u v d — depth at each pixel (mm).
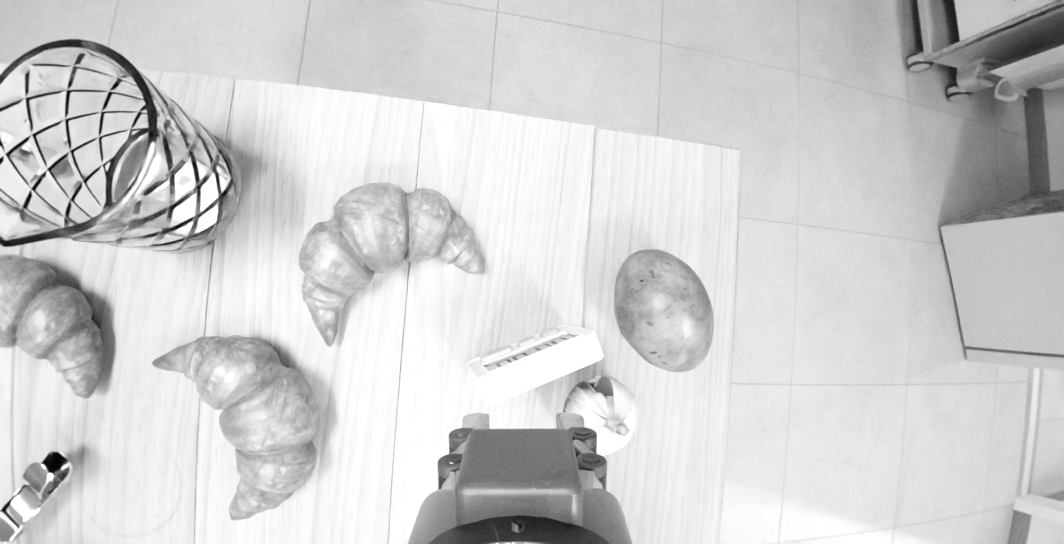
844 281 1509
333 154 392
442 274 405
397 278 397
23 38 1065
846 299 1508
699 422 445
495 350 397
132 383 352
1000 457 1639
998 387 1646
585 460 209
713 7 1461
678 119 1416
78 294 326
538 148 427
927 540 1547
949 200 1628
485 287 412
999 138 1709
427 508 155
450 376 402
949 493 1575
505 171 420
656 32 1416
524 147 425
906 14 1635
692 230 453
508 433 157
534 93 1331
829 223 1508
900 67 1611
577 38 1364
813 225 1494
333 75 1225
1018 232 1343
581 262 430
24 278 302
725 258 459
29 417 333
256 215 378
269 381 338
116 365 350
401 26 1266
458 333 405
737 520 1393
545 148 428
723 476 448
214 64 1166
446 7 1293
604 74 1375
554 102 1341
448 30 1291
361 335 389
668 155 452
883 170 1567
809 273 1483
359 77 1238
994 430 1635
